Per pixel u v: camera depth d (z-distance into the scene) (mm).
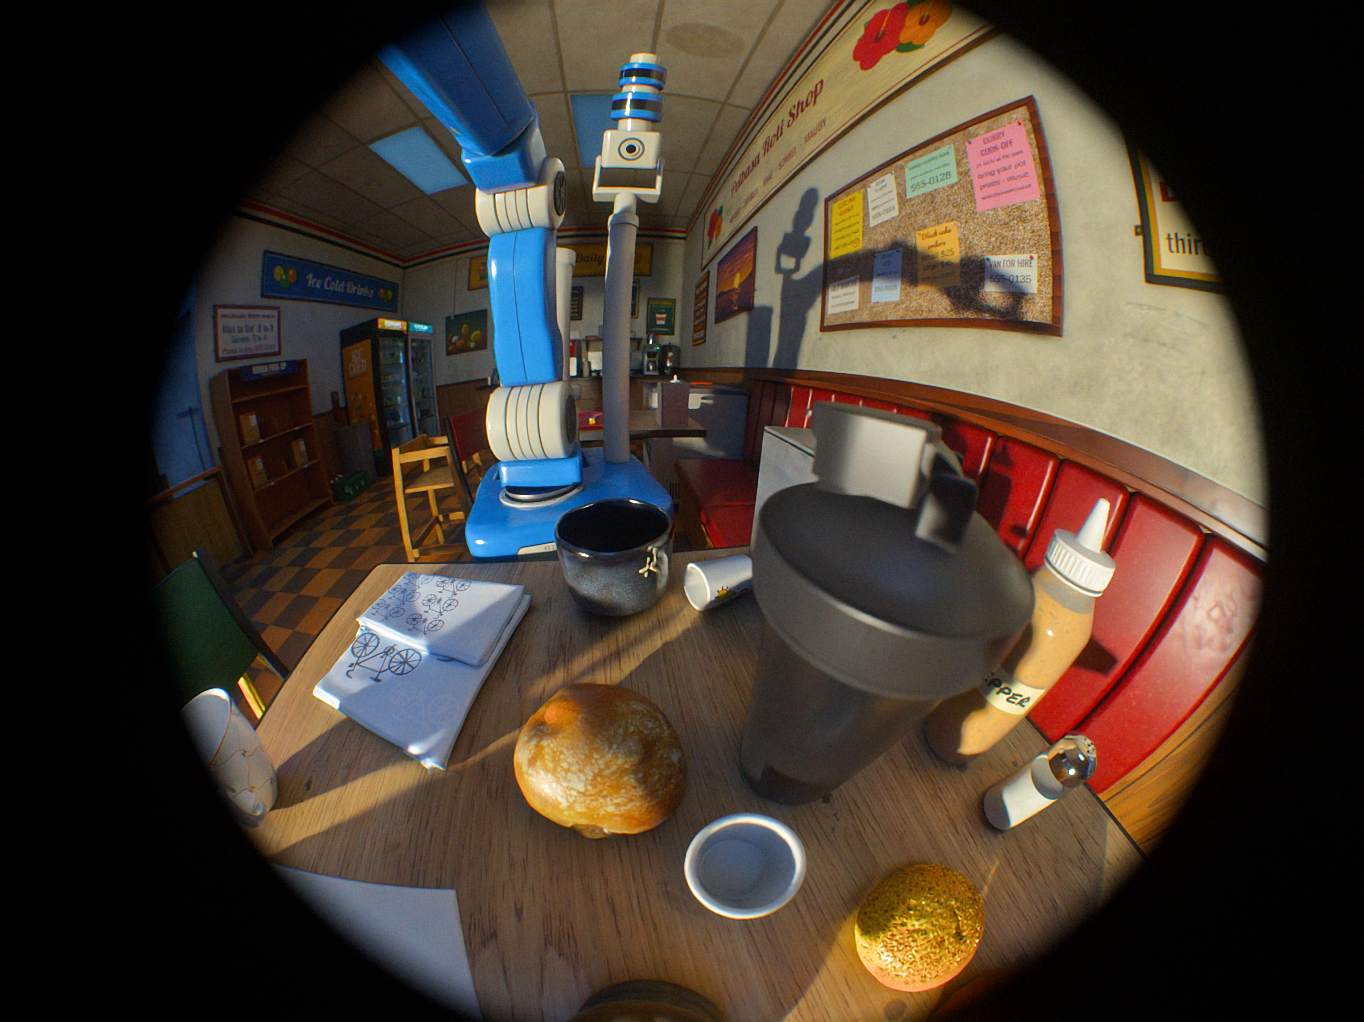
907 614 56
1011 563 65
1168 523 136
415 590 250
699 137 1565
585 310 3910
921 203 521
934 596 57
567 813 97
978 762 130
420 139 693
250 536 872
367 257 1764
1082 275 221
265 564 876
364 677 142
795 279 1323
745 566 310
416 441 1208
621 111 235
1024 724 142
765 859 95
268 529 1082
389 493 2277
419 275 2779
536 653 231
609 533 336
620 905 73
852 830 112
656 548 252
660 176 375
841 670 66
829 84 523
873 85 371
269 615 605
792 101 786
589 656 238
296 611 738
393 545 1505
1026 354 423
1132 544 201
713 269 2606
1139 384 183
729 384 2453
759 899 65
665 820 125
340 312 1687
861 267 864
